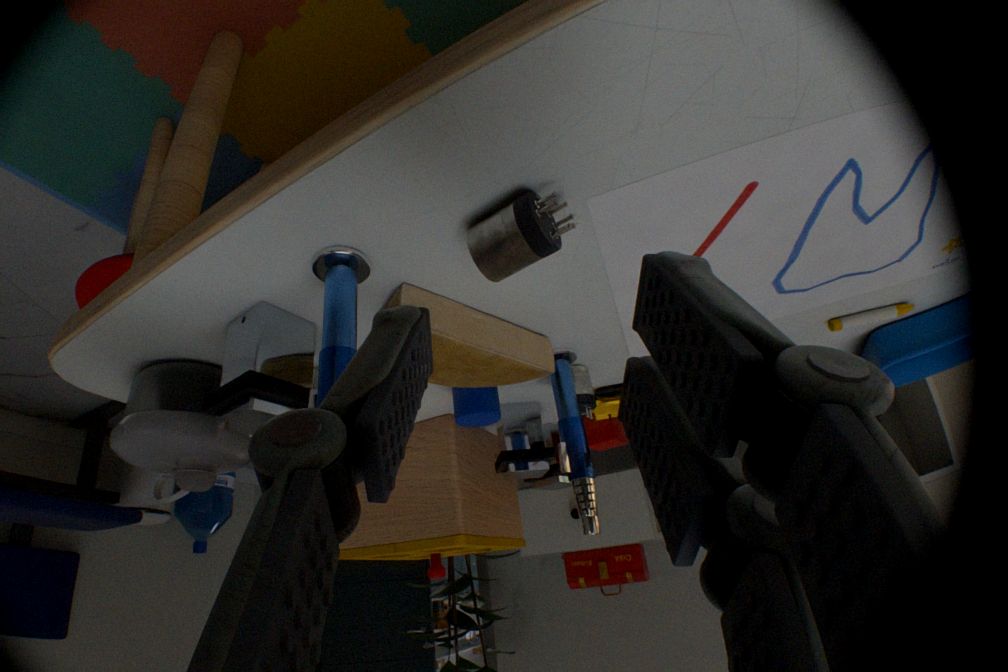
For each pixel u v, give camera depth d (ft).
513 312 1.055
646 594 4.793
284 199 0.701
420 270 0.888
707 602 4.465
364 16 1.887
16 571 4.680
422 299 0.928
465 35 2.002
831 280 1.020
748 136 0.643
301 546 0.181
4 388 4.823
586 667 4.826
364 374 0.278
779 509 0.186
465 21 1.943
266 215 0.727
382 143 0.626
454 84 0.555
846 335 1.316
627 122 0.619
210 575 7.292
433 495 1.553
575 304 1.045
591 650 4.866
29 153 2.235
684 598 4.590
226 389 0.870
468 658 25.564
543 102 0.585
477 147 0.644
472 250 0.736
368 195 0.709
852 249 0.910
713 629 4.346
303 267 0.852
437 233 0.798
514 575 5.604
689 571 4.658
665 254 0.312
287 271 0.859
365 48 2.020
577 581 4.439
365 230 0.778
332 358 0.732
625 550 4.347
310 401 0.731
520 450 1.501
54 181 2.440
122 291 0.887
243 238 0.769
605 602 4.976
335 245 0.805
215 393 0.896
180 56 1.936
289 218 0.738
